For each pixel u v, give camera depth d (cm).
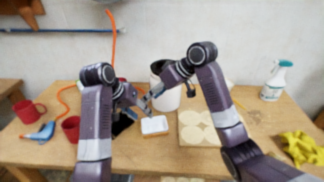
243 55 98.5
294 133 71.6
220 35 92.4
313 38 90.1
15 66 113.4
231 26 89.2
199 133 74.4
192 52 44.1
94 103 39.7
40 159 66.8
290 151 65.4
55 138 75.0
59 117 83.6
